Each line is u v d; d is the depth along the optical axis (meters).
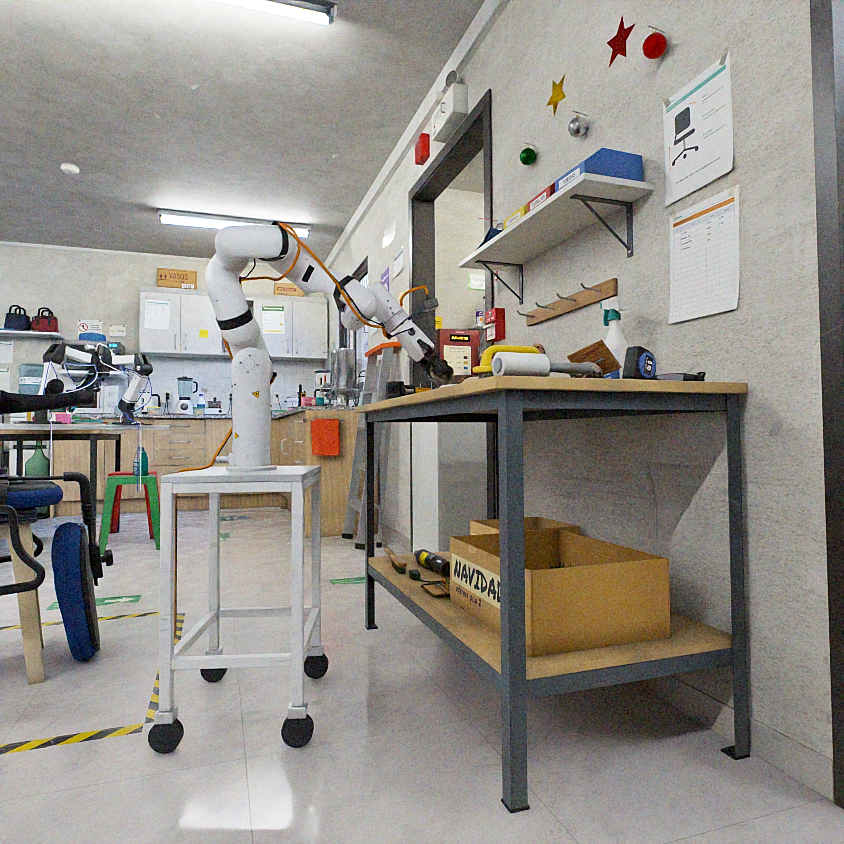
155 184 4.345
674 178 1.524
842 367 1.101
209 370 6.118
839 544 1.105
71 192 4.476
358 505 3.783
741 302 1.329
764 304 1.273
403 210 3.760
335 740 1.358
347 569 3.100
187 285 5.817
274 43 2.797
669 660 1.223
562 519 2.013
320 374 4.717
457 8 2.576
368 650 1.927
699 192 1.447
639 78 1.655
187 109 3.355
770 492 1.257
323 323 6.205
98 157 3.921
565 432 1.998
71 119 3.451
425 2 2.539
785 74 1.229
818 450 1.157
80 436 3.500
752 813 1.087
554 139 2.073
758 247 1.288
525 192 2.267
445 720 1.450
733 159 1.352
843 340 1.102
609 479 1.773
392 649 1.934
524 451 2.264
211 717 1.474
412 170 3.589
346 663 1.818
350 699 1.569
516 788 1.097
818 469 1.157
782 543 1.230
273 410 5.794
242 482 1.341
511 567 1.110
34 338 5.628
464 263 2.266
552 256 2.081
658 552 1.575
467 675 1.720
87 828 1.058
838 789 1.105
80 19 2.627
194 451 5.510
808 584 1.175
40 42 2.778
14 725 1.440
